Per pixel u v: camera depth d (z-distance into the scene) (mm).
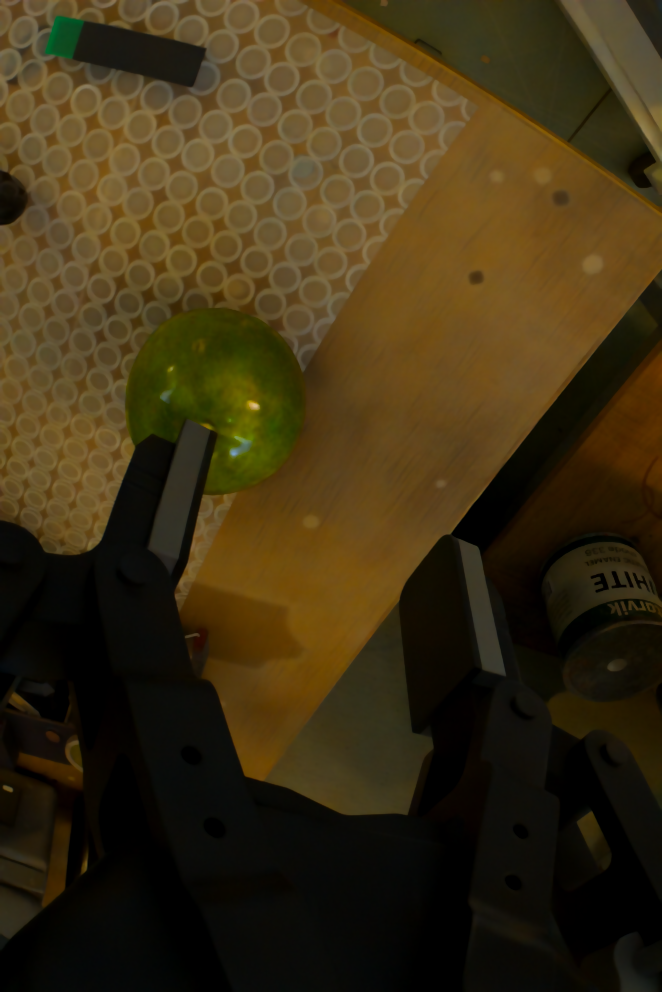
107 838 78
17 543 76
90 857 310
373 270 231
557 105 951
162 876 62
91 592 85
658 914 106
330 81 191
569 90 941
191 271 214
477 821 94
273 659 323
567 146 223
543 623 1223
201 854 63
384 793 769
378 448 271
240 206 206
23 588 74
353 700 849
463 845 92
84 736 84
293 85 189
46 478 239
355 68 191
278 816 79
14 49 151
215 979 54
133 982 50
